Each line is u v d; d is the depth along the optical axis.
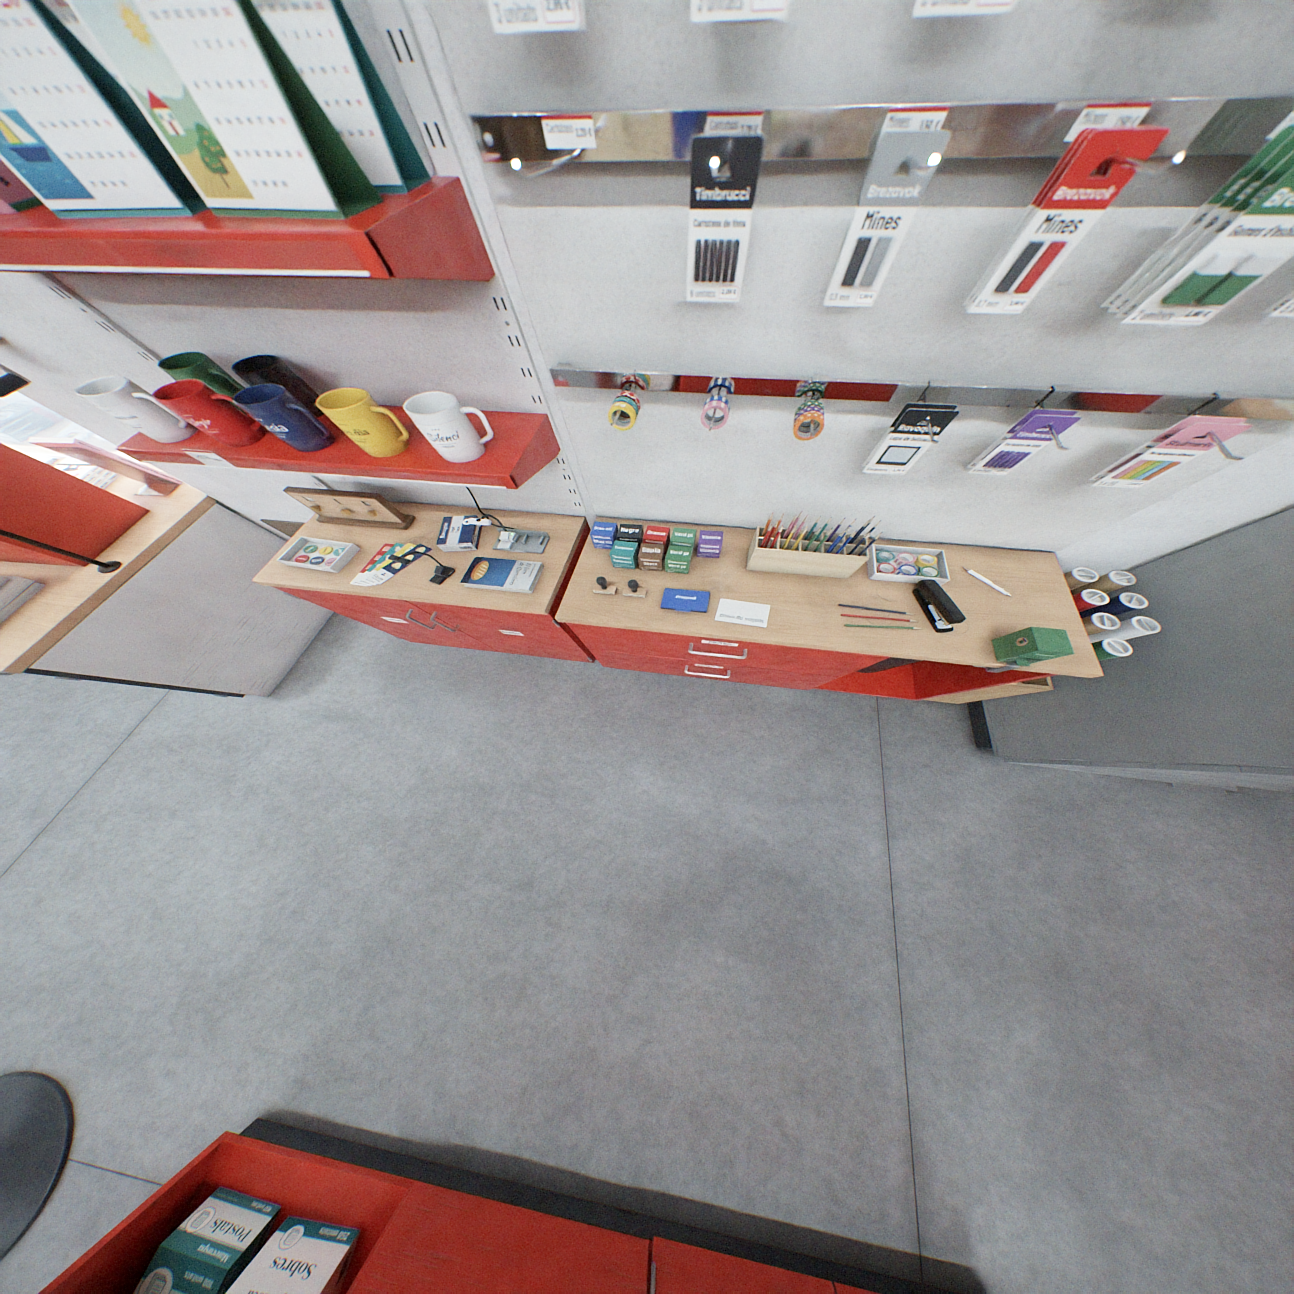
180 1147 0.866
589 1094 0.889
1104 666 0.910
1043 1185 0.805
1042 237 0.330
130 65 0.272
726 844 1.138
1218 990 0.948
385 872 1.126
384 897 1.095
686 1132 0.856
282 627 1.419
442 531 0.909
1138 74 0.287
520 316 0.527
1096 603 0.815
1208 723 0.714
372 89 0.327
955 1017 0.937
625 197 0.389
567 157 0.337
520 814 1.195
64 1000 1.000
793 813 1.175
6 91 0.288
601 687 1.403
